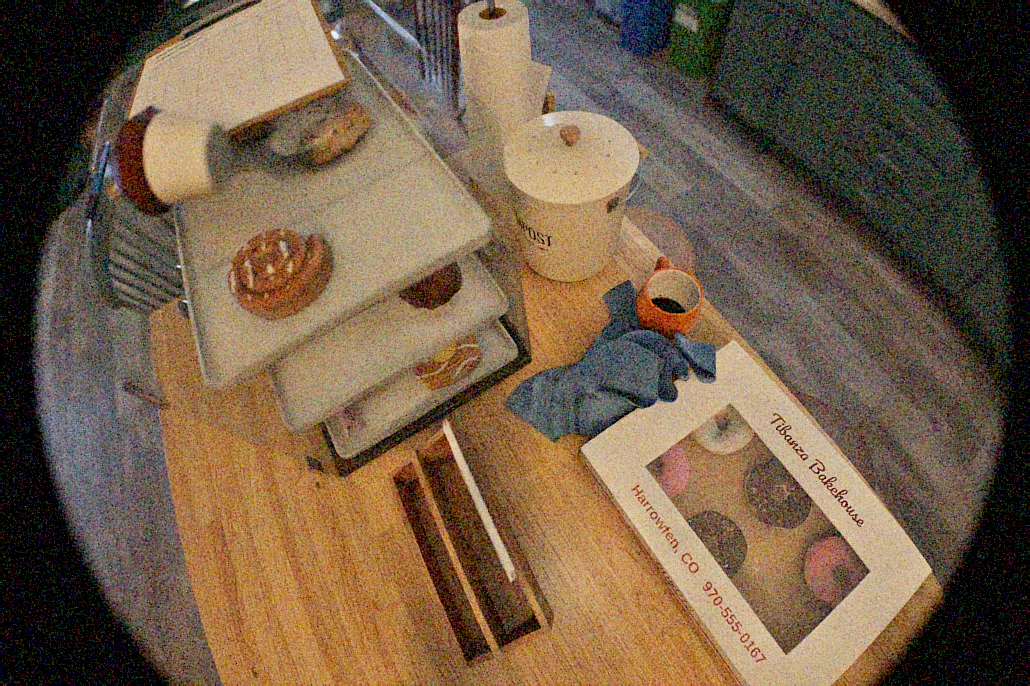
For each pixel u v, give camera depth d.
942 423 1.411
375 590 0.531
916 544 1.240
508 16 0.601
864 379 1.523
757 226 1.888
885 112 1.418
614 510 0.555
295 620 0.518
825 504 0.465
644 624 0.490
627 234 0.760
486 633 0.417
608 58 2.587
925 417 1.430
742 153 2.111
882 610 0.404
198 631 1.296
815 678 0.384
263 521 0.581
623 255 0.740
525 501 0.569
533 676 0.474
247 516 0.585
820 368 1.560
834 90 1.570
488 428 0.619
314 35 0.377
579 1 2.989
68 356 1.898
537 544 0.543
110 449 1.639
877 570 0.425
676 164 2.103
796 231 1.861
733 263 1.807
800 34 1.572
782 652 0.402
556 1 3.012
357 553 0.554
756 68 1.842
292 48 0.369
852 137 1.618
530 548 0.542
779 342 1.624
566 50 2.664
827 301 1.687
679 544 0.463
